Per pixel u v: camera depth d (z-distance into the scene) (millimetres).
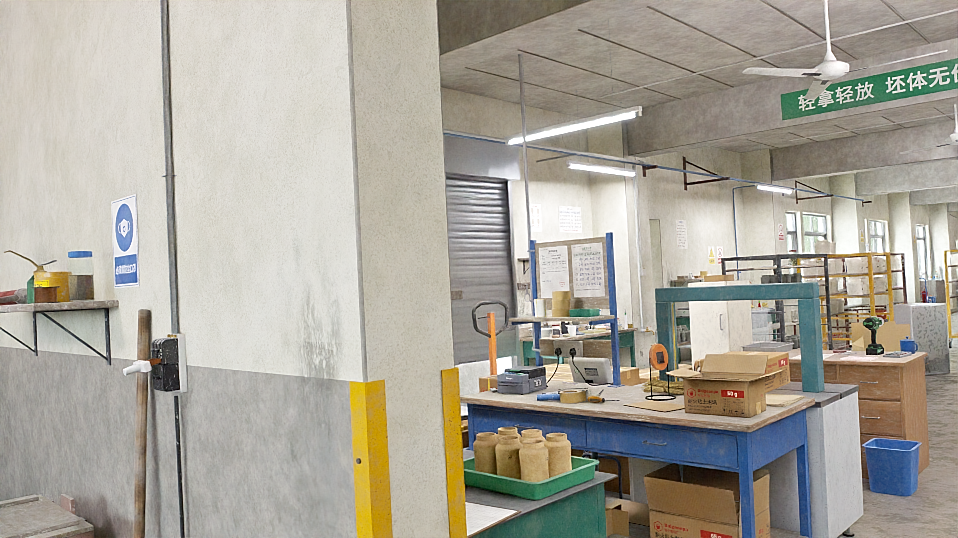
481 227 7179
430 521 1477
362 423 1379
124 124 2173
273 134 1587
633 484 4027
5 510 2260
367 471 1372
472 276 7028
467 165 6849
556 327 7805
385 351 1417
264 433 1637
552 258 4286
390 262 1437
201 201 1829
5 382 3190
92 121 2363
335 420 1444
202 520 1863
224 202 1745
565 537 1980
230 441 1748
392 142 1457
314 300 1489
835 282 9060
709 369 3240
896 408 4505
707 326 5527
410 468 1446
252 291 1661
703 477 3426
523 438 2140
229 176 1726
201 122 1823
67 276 2350
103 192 2302
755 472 3256
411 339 1466
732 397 2974
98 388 2367
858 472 3651
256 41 1631
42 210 2756
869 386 4613
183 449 1931
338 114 1421
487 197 7277
